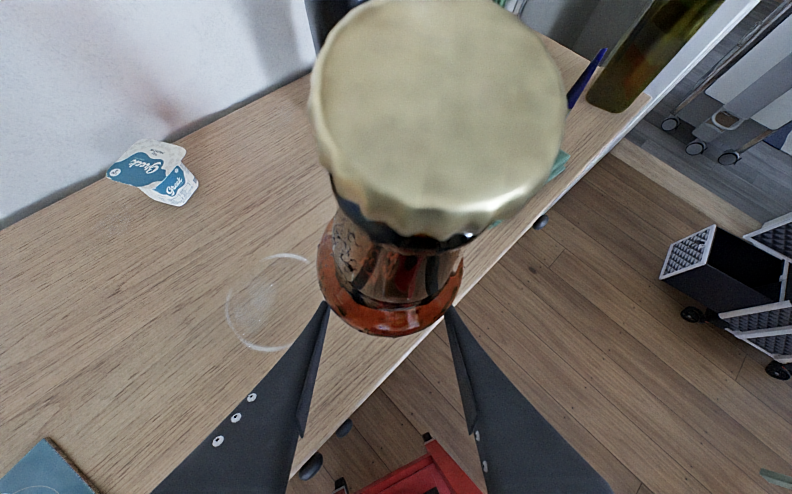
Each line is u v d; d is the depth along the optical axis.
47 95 0.288
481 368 0.118
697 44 0.556
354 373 0.277
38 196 0.337
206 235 0.327
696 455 0.987
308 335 0.130
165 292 0.298
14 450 0.238
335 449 0.932
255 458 0.085
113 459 0.239
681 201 1.447
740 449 1.002
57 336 0.275
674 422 1.025
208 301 0.297
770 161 1.604
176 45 0.333
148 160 0.303
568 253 1.284
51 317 0.282
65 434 0.244
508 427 0.097
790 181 1.549
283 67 0.440
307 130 0.402
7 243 0.310
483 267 0.332
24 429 0.244
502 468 0.087
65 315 0.283
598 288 1.222
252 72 0.413
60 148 0.322
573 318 1.161
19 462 0.231
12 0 0.238
